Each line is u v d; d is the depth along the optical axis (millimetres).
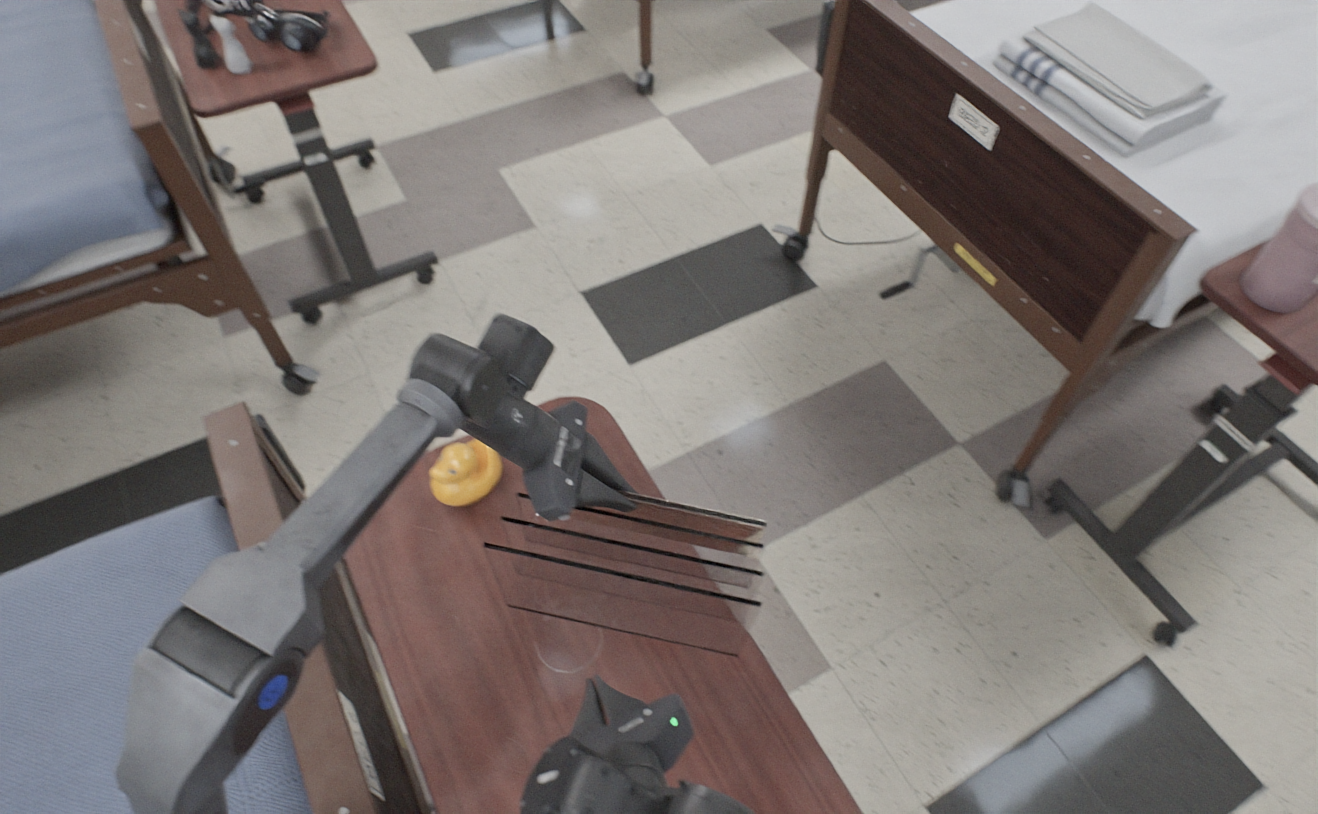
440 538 1016
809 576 1858
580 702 903
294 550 574
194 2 1878
